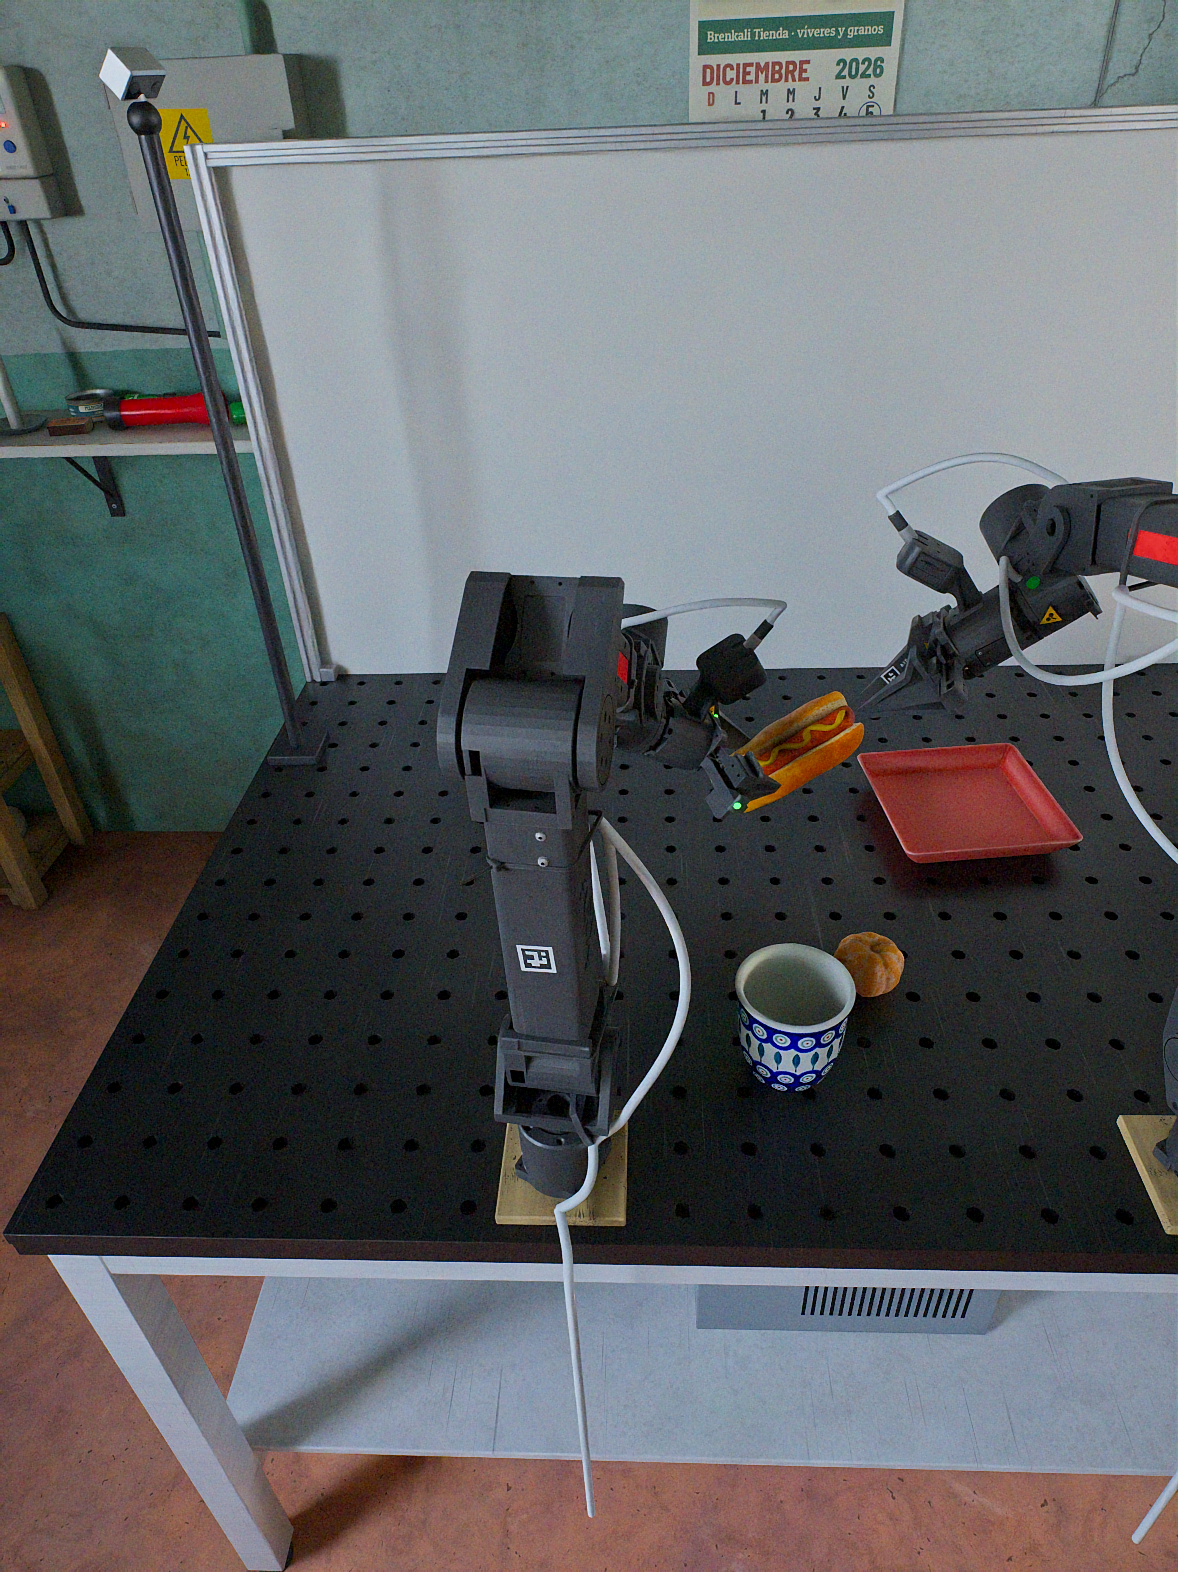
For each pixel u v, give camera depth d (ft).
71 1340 4.508
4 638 6.534
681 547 4.182
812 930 3.135
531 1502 3.937
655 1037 2.813
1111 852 3.386
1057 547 2.443
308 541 4.230
